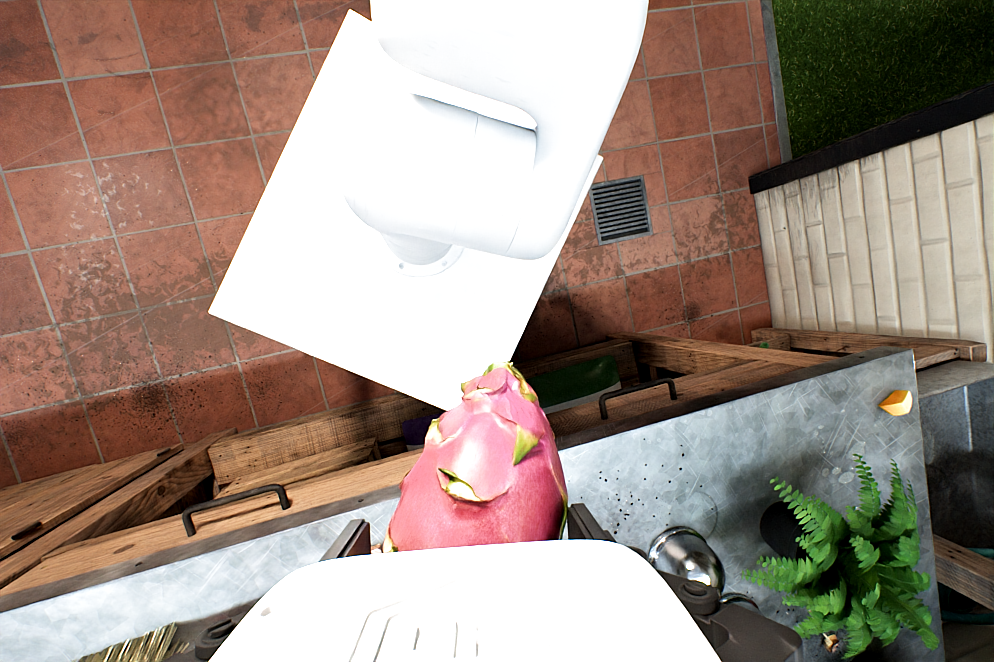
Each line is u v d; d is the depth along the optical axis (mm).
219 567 478
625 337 1371
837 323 1363
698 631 87
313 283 568
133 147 1197
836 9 1581
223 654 85
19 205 1160
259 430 1185
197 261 1249
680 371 1091
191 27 1199
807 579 489
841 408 617
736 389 622
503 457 170
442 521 163
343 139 282
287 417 1330
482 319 613
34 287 1182
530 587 99
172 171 1219
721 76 1504
